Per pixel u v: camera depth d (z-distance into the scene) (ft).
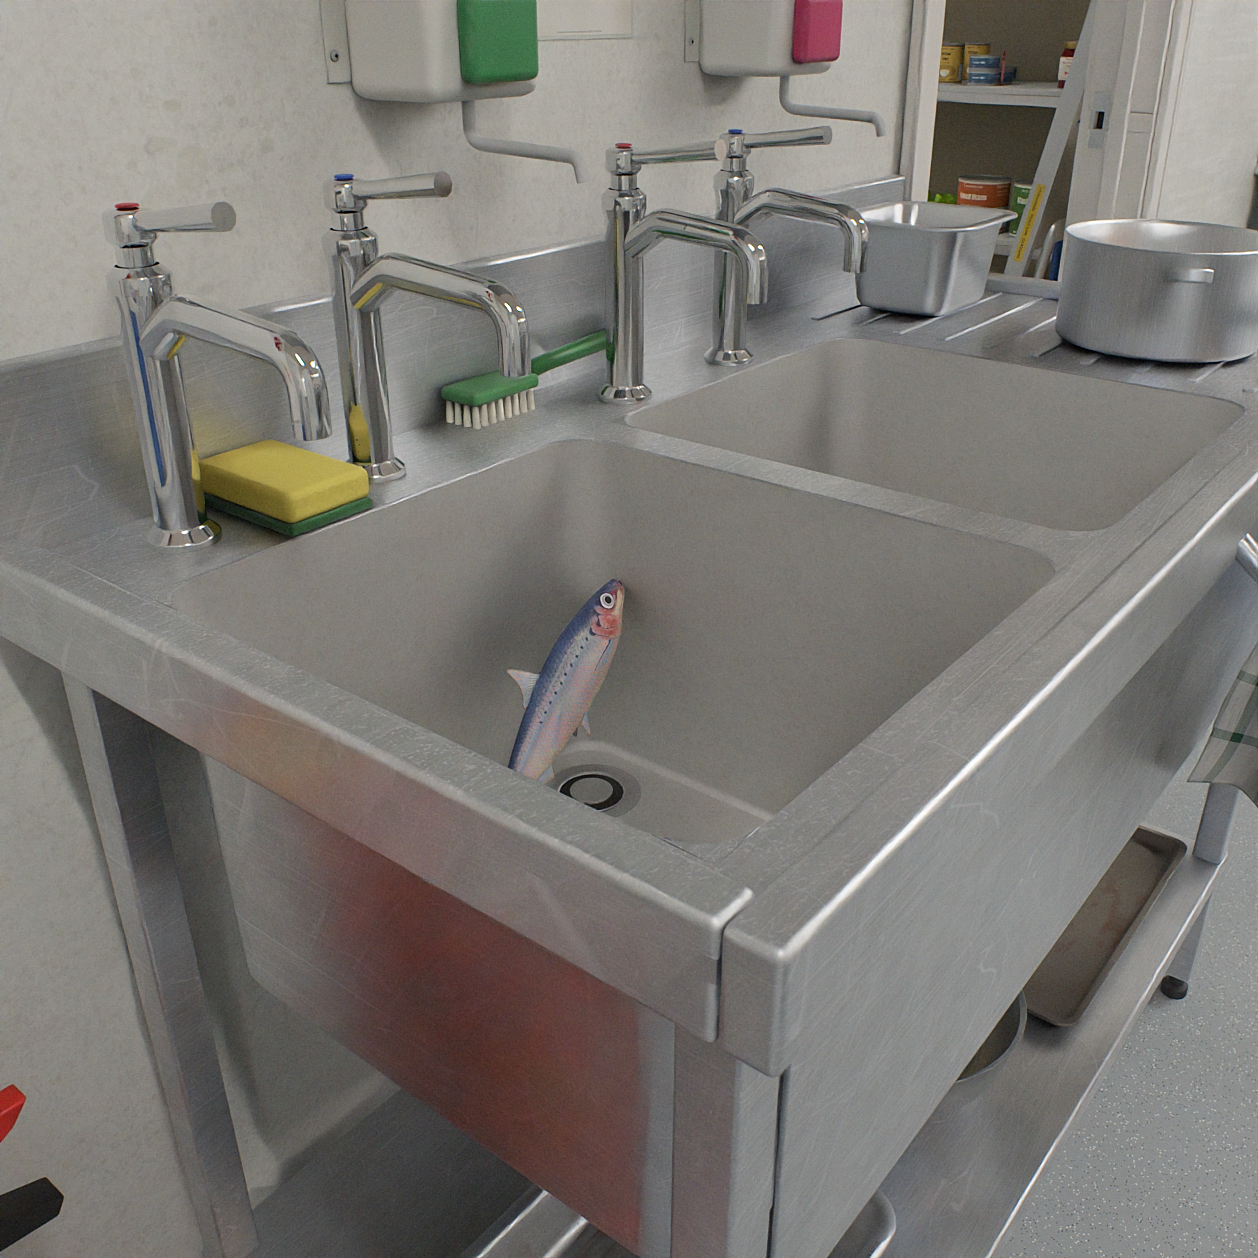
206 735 2.088
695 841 3.181
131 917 2.876
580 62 3.482
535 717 3.147
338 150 2.934
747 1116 1.713
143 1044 3.232
